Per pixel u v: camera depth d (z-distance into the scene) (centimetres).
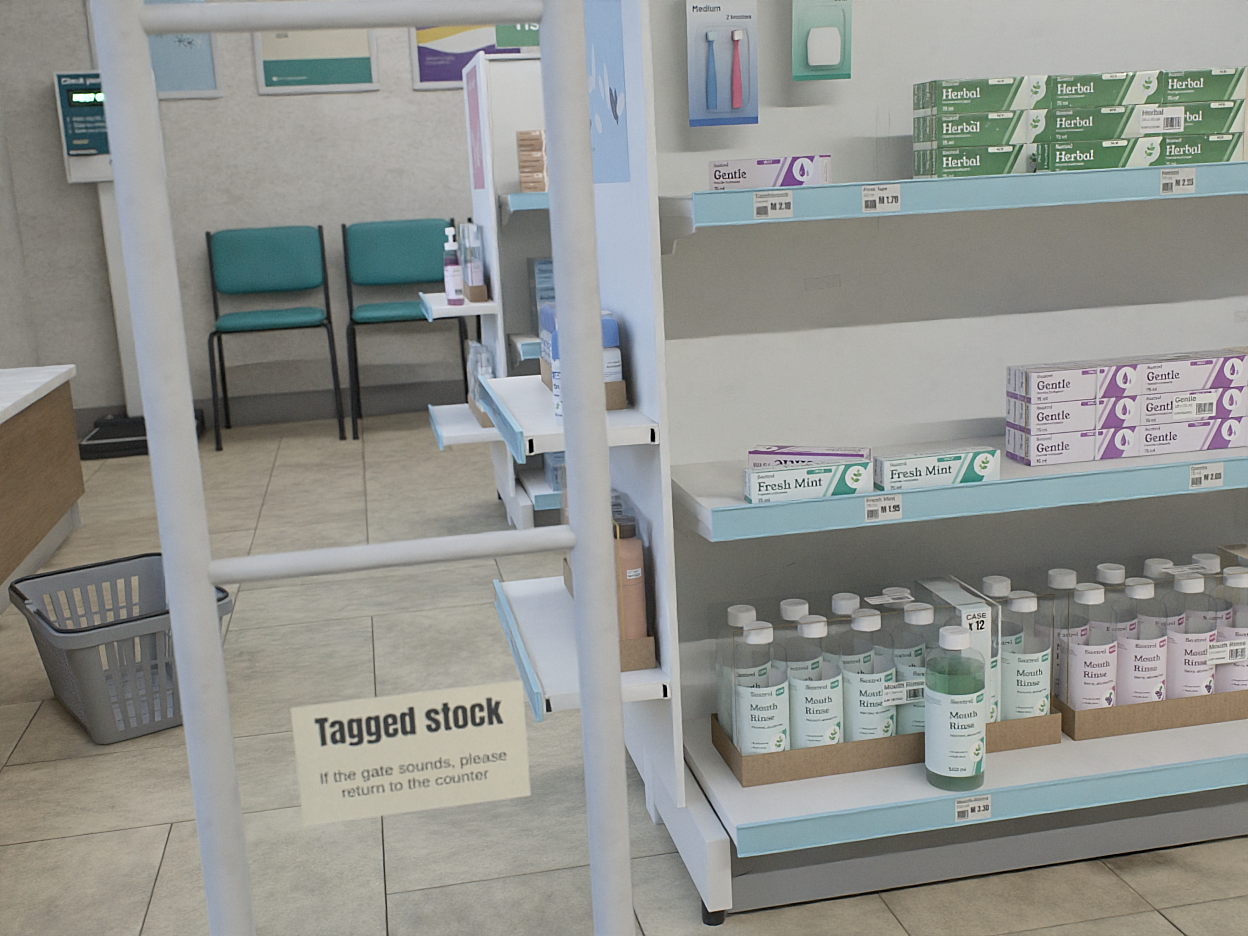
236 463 477.3
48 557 360.1
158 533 381.5
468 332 566.6
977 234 186.9
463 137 550.7
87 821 204.7
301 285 540.0
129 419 531.0
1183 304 195.1
